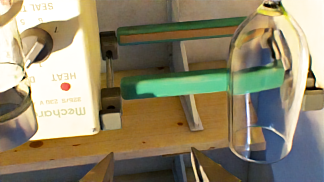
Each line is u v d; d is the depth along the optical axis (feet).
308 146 2.672
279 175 3.217
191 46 3.256
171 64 3.290
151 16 3.096
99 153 2.522
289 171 3.017
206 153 3.810
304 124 2.695
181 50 2.834
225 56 3.334
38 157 2.521
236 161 3.900
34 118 1.098
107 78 1.867
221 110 2.805
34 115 1.100
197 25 2.058
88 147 2.571
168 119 2.755
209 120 2.725
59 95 1.528
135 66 3.286
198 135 2.610
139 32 2.047
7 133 1.032
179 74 1.691
